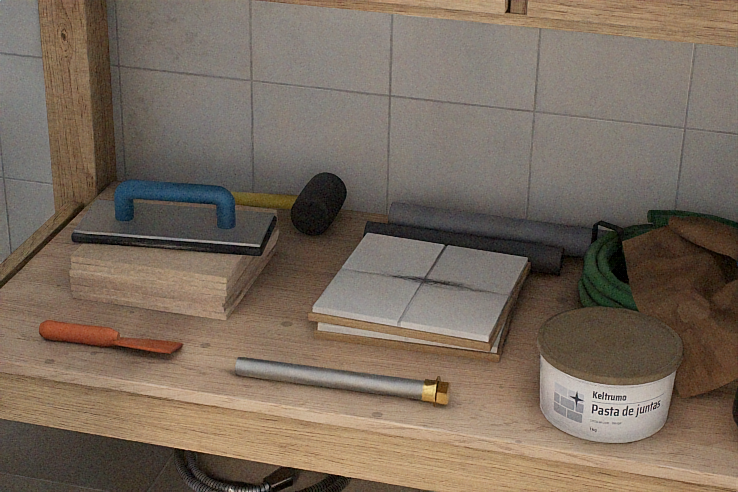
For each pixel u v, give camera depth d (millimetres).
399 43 1998
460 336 1692
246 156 2131
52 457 1939
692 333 1664
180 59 2091
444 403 1606
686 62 1910
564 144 2000
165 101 2126
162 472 1914
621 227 2031
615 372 1522
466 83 1999
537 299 1839
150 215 1866
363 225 2020
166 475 1908
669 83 1928
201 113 2120
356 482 1903
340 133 2078
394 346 1719
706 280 1740
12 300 1808
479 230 1955
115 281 1787
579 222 2044
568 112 1980
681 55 1908
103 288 1807
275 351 1711
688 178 1977
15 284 1846
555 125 1992
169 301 1788
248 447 1654
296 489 1887
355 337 1726
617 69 1937
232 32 2053
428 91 2017
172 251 1812
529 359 1707
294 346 1722
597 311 1639
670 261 1768
